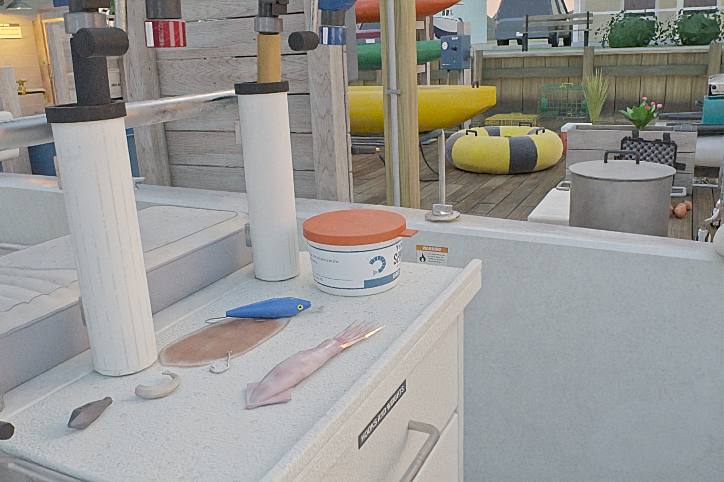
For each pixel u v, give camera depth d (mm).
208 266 794
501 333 1552
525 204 4723
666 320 1376
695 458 1427
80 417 497
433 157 6819
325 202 1818
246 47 2403
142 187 2082
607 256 1394
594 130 4863
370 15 7259
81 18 501
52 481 445
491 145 5680
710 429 1396
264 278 806
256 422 503
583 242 1417
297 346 629
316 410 516
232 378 573
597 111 4962
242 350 624
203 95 735
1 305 590
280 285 794
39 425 510
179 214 896
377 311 703
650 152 4442
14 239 2274
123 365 579
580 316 1456
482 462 1674
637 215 2034
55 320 601
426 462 749
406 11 2056
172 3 471
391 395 577
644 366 1423
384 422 619
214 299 759
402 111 2145
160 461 459
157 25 469
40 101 9540
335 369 581
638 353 1421
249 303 742
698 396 1388
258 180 770
